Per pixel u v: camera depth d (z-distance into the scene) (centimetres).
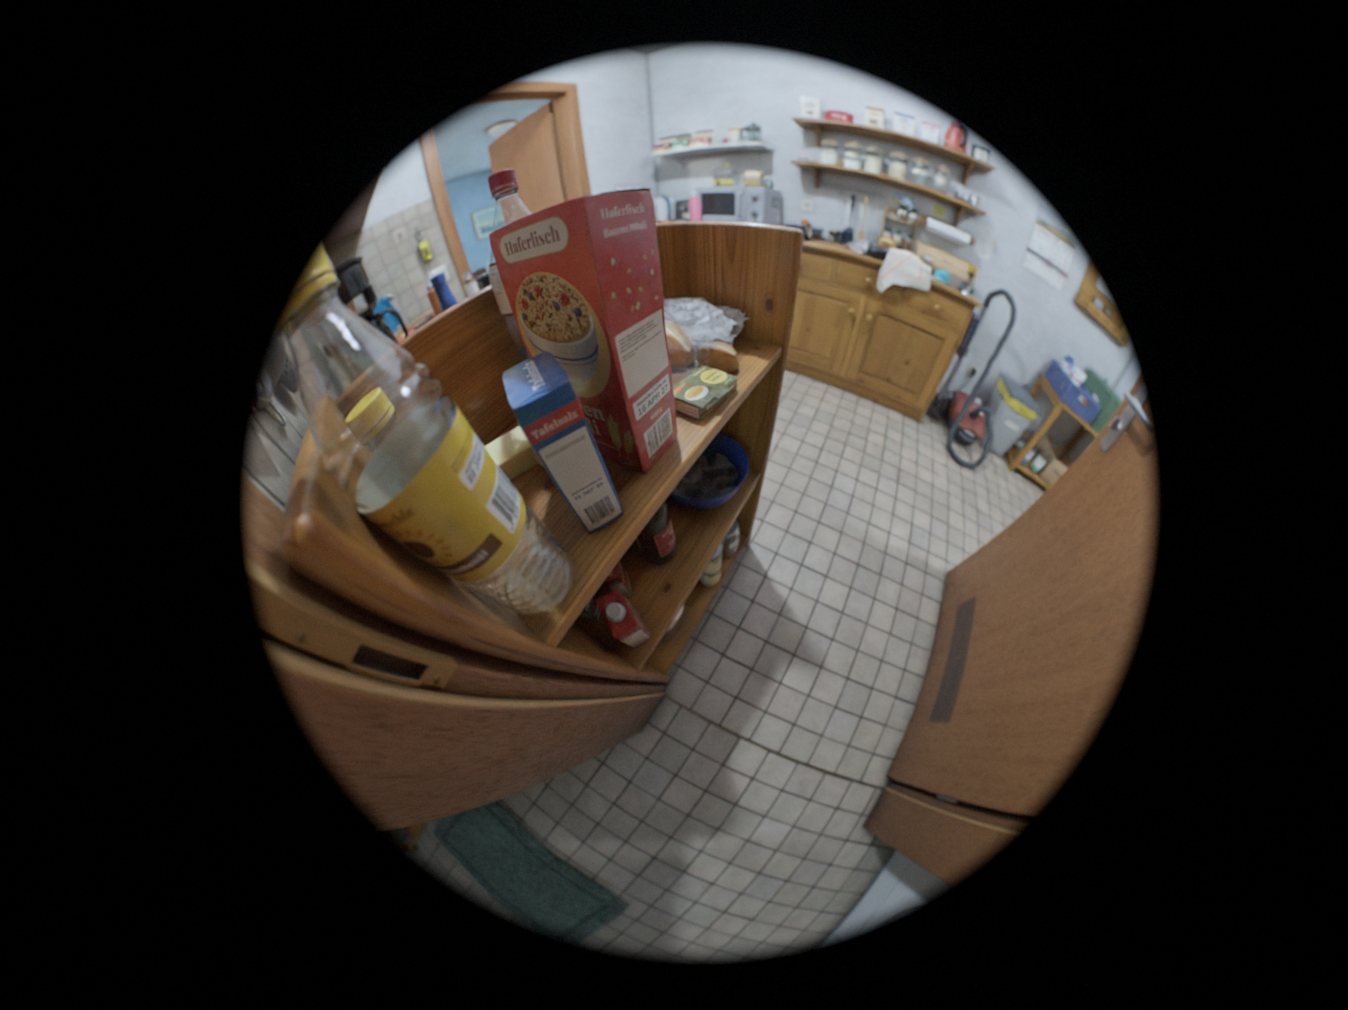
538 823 52.4
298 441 9.2
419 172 33.2
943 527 111.8
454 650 13.1
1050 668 27.9
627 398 23.0
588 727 32.3
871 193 91.2
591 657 30.2
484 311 25.8
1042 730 20.8
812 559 108.0
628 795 62.7
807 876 40.9
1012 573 56.4
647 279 18.1
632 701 48.2
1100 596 21.2
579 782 64.1
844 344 147.0
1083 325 56.1
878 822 45.9
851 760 65.4
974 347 125.3
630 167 115.7
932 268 94.5
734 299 44.1
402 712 7.5
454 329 23.6
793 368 179.8
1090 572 26.2
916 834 30.9
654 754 71.4
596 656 33.4
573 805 58.8
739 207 115.1
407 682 8.6
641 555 63.9
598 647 44.0
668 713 79.4
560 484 20.7
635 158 112.4
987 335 113.6
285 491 5.9
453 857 32.0
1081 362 70.6
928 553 105.4
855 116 54.8
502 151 80.4
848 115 51.9
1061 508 41.7
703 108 79.5
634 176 123.3
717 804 61.1
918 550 106.5
